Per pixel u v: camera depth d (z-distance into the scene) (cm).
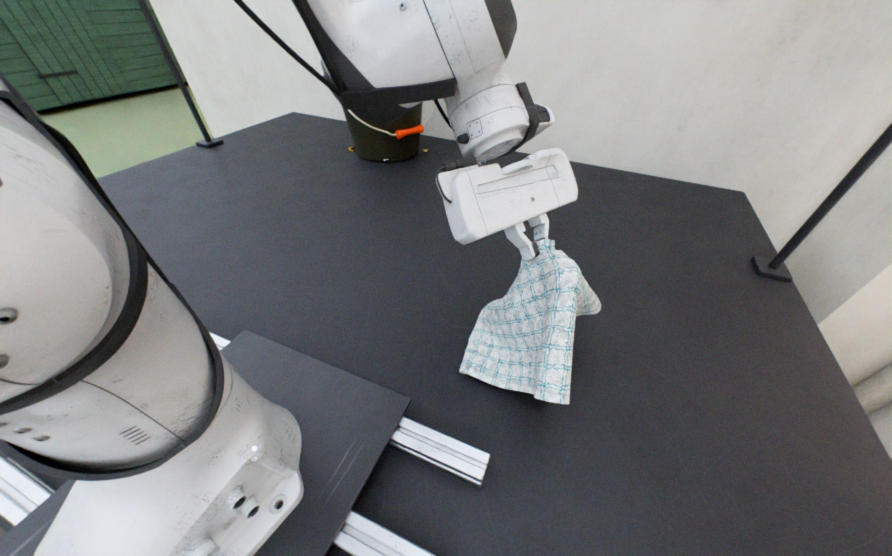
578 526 36.0
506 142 37.6
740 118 95.9
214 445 26.6
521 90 36.9
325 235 75.5
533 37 102.6
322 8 24.8
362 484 35.1
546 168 41.7
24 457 19.3
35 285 10.2
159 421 21.9
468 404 46.1
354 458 37.0
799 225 106.8
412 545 31.9
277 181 94.8
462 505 37.1
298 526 32.3
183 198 85.8
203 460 26.1
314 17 25.2
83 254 11.4
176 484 25.0
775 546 35.3
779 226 109.1
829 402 48.2
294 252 70.4
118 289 14.2
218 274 64.4
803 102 88.9
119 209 80.8
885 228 80.4
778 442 43.6
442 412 45.1
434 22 26.5
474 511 36.7
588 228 81.6
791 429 45.0
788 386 50.0
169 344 21.0
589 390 48.3
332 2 25.0
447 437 39.7
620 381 49.6
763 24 83.0
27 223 10.0
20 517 32.5
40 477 37.7
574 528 35.8
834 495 39.1
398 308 59.3
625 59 97.5
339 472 35.9
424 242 74.8
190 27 148.3
